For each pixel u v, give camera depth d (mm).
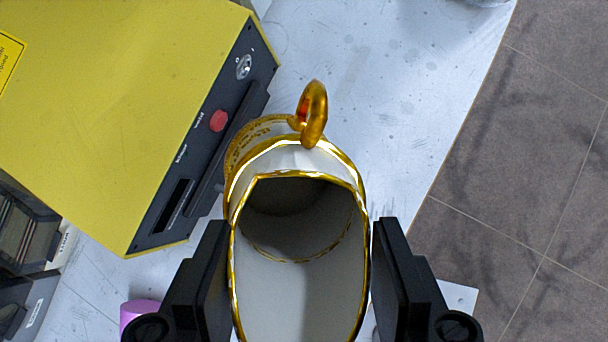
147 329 81
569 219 1171
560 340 1143
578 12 1212
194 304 85
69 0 422
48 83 416
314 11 556
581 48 1203
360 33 545
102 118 402
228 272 107
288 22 560
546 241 1177
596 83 1188
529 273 1177
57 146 407
